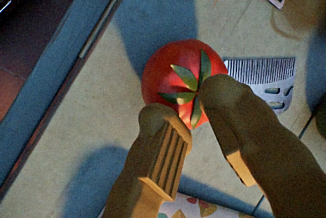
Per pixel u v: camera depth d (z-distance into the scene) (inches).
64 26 5.77
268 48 7.30
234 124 2.90
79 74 5.31
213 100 3.33
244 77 7.11
